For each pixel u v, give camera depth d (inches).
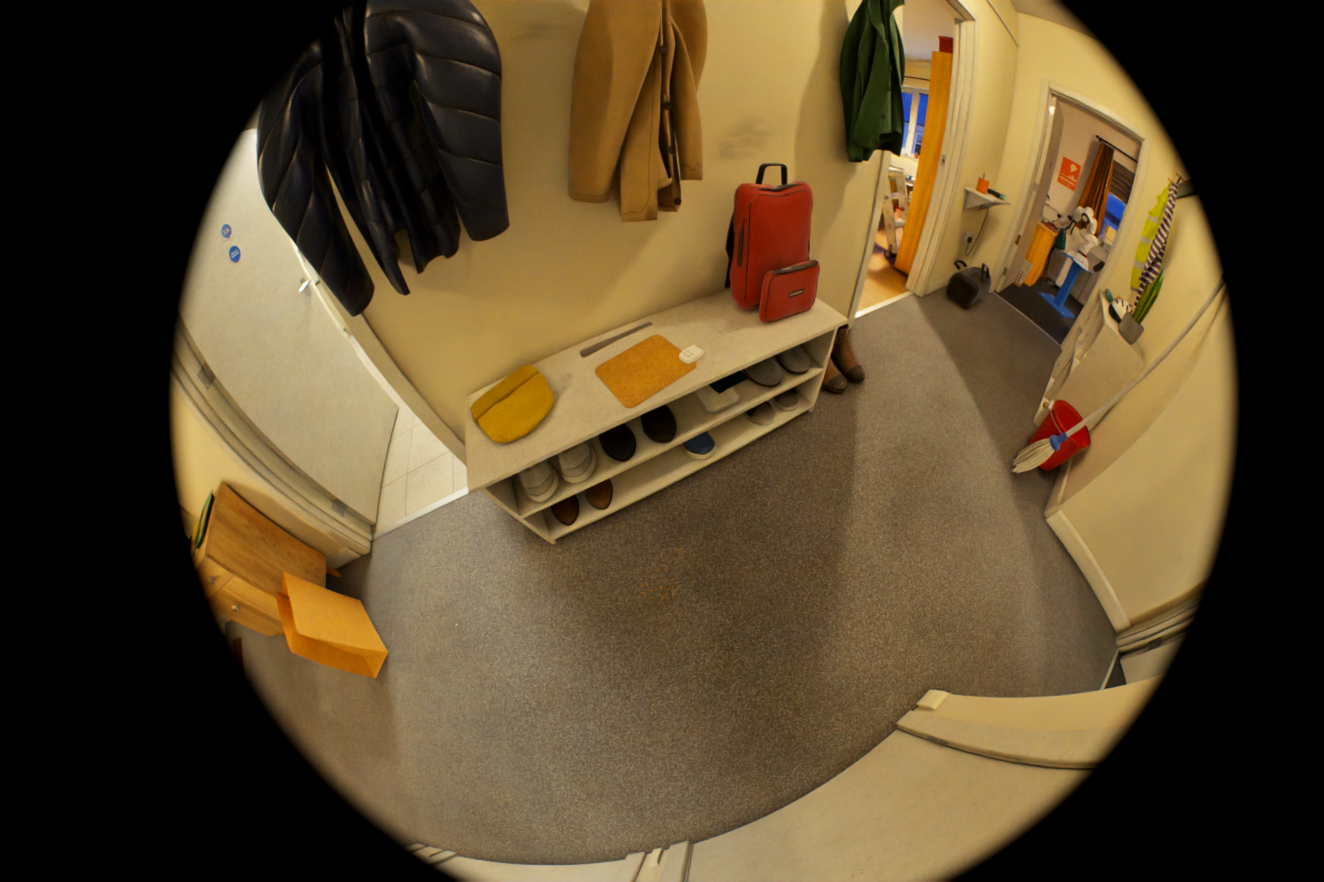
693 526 38.98
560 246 26.83
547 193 22.64
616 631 30.27
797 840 8.32
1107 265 33.99
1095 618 16.23
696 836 12.13
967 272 68.22
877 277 80.54
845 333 52.89
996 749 6.34
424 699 19.31
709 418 37.80
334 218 9.57
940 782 7.37
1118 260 29.54
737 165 29.41
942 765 9.11
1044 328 67.12
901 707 20.83
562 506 37.57
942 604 28.22
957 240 66.43
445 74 7.53
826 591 32.21
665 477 41.85
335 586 26.06
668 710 24.05
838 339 54.06
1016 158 45.97
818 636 28.76
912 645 25.78
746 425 46.80
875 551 34.62
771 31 17.92
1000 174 54.33
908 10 38.94
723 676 26.67
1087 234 50.68
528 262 26.09
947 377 53.66
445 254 17.97
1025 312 72.80
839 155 33.47
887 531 36.12
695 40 15.47
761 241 28.97
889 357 57.87
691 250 34.73
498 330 28.72
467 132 11.64
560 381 30.83
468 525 38.42
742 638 29.52
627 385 29.72
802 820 11.07
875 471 42.15
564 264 28.30
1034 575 26.36
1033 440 39.62
